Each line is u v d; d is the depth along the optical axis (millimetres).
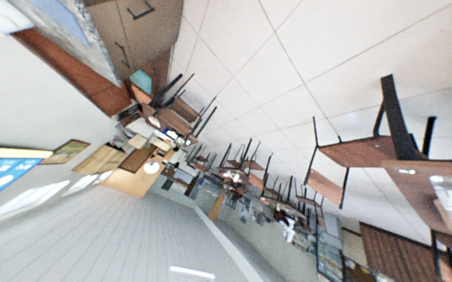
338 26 779
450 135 1055
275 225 6723
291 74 1067
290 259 5579
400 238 2939
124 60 778
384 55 812
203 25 1065
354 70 903
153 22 788
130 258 2227
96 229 2513
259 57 1064
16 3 618
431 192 625
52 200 2604
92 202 3330
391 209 2241
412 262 2757
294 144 1842
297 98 1220
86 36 568
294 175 2785
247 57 1106
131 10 633
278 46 952
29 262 1720
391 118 707
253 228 7550
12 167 1225
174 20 953
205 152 4665
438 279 2591
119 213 3357
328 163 1882
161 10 789
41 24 661
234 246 4447
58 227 2269
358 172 1777
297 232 5574
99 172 2584
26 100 1022
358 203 2571
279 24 860
